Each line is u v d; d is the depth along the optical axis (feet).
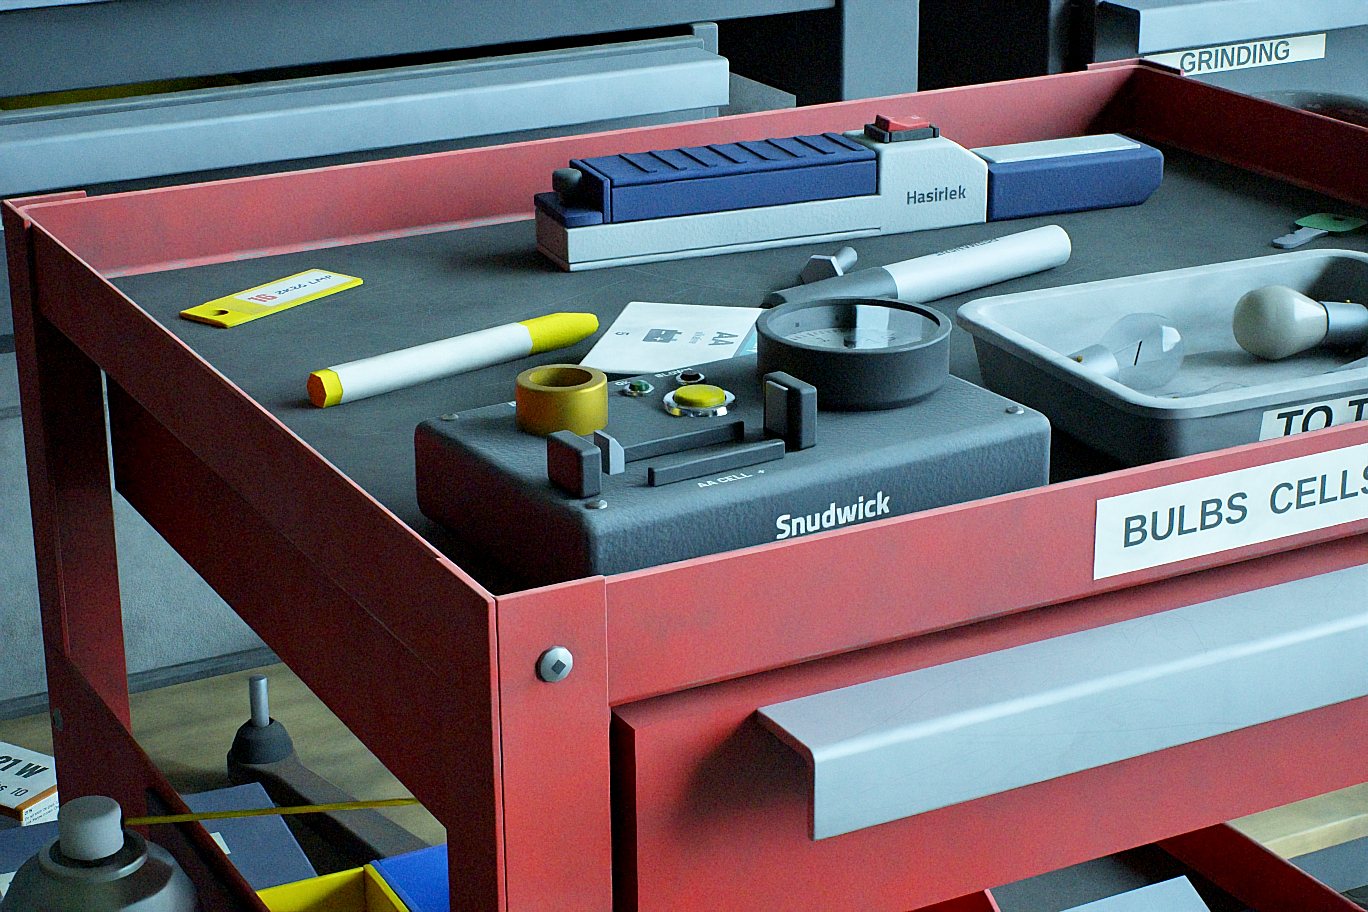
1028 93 3.824
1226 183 3.641
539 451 2.346
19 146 3.942
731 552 2.137
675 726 2.141
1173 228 3.425
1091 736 2.228
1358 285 2.953
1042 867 2.371
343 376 2.792
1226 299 2.924
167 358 2.713
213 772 6.217
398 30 4.368
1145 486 2.316
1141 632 2.309
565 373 2.431
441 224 3.452
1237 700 2.295
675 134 3.576
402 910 3.499
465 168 3.446
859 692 2.200
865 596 2.209
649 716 2.146
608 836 2.147
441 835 5.915
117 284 3.231
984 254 3.148
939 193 3.413
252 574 2.892
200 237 3.306
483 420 2.425
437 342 2.884
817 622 2.193
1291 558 2.446
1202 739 2.417
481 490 2.333
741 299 3.146
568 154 3.510
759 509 2.277
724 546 2.268
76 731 3.292
